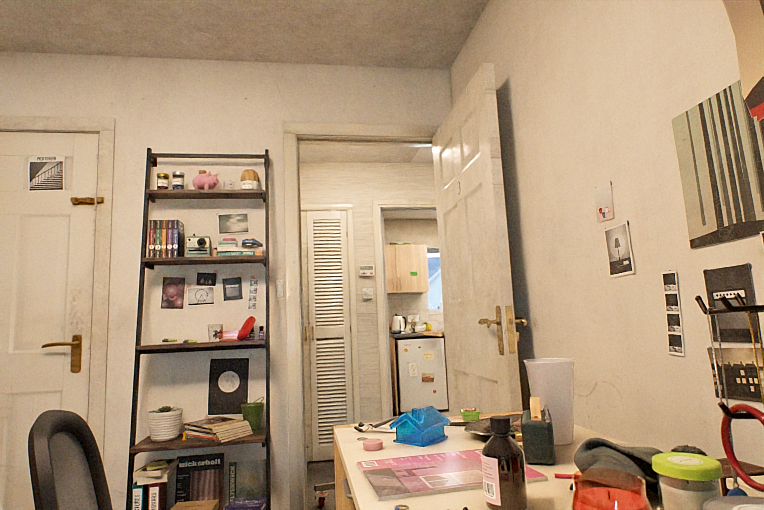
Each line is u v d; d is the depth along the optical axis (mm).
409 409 5435
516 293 1888
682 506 581
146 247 2177
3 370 2106
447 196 2325
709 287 991
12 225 2198
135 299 2229
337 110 2518
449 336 2342
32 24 2115
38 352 2138
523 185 1809
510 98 1903
